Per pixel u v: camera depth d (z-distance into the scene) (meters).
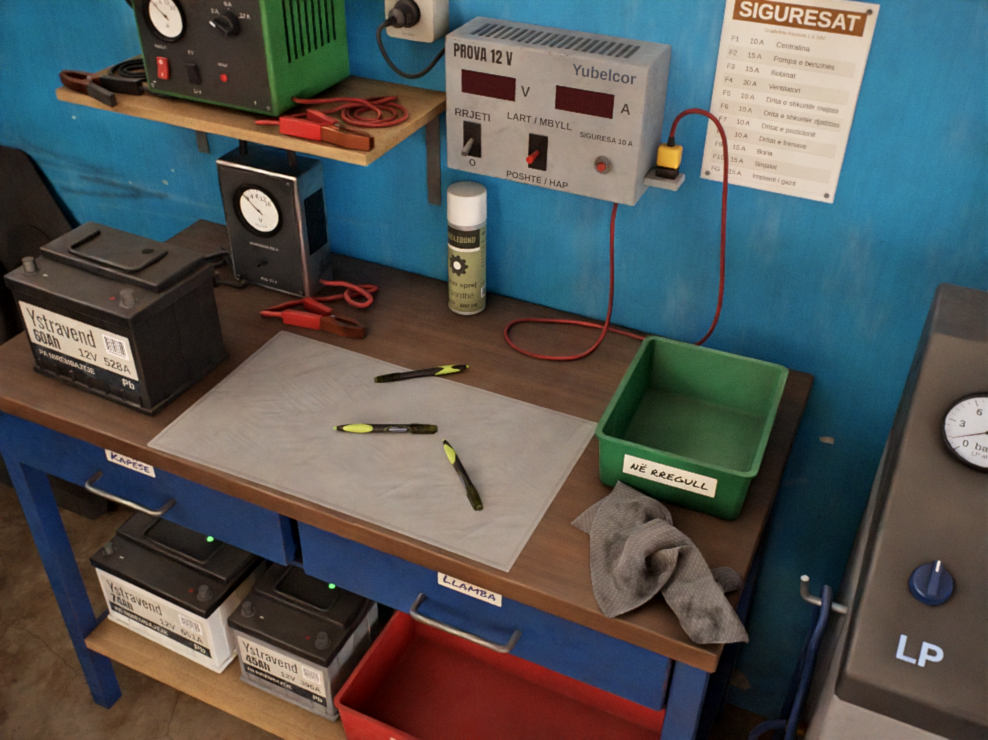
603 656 1.206
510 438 1.387
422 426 1.387
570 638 1.215
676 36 1.340
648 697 1.211
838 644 1.128
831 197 1.363
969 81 1.213
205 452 1.356
